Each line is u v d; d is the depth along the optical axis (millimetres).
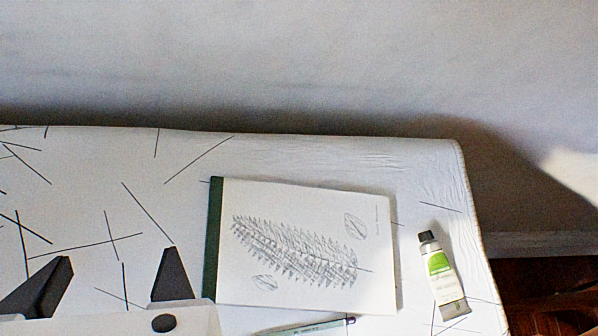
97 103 760
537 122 956
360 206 728
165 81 732
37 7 589
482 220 1413
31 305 187
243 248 665
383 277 696
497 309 731
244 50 692
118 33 639
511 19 694
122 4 598
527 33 724
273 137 752
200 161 706
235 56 701
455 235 760
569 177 1208
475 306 725
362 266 695
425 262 719
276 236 682
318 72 751
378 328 679
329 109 841
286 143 749
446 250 747
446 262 725
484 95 854
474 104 876
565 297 1351
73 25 619
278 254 673
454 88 826
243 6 621
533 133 993
